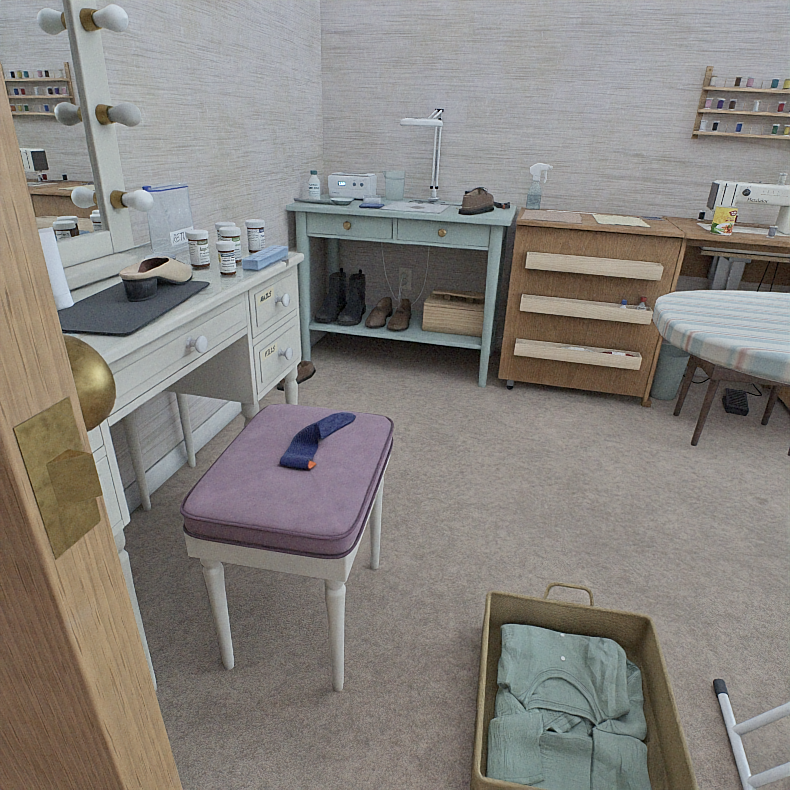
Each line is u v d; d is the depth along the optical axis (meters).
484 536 1.615
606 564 1.522
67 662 0.227
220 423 2.105
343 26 2.481
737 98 2.233
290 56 2.264
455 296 2.681
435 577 1.461
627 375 2.363
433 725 1.093
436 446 2.062
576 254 2.207
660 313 0.722
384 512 1.701
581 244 2.186
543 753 1.028
